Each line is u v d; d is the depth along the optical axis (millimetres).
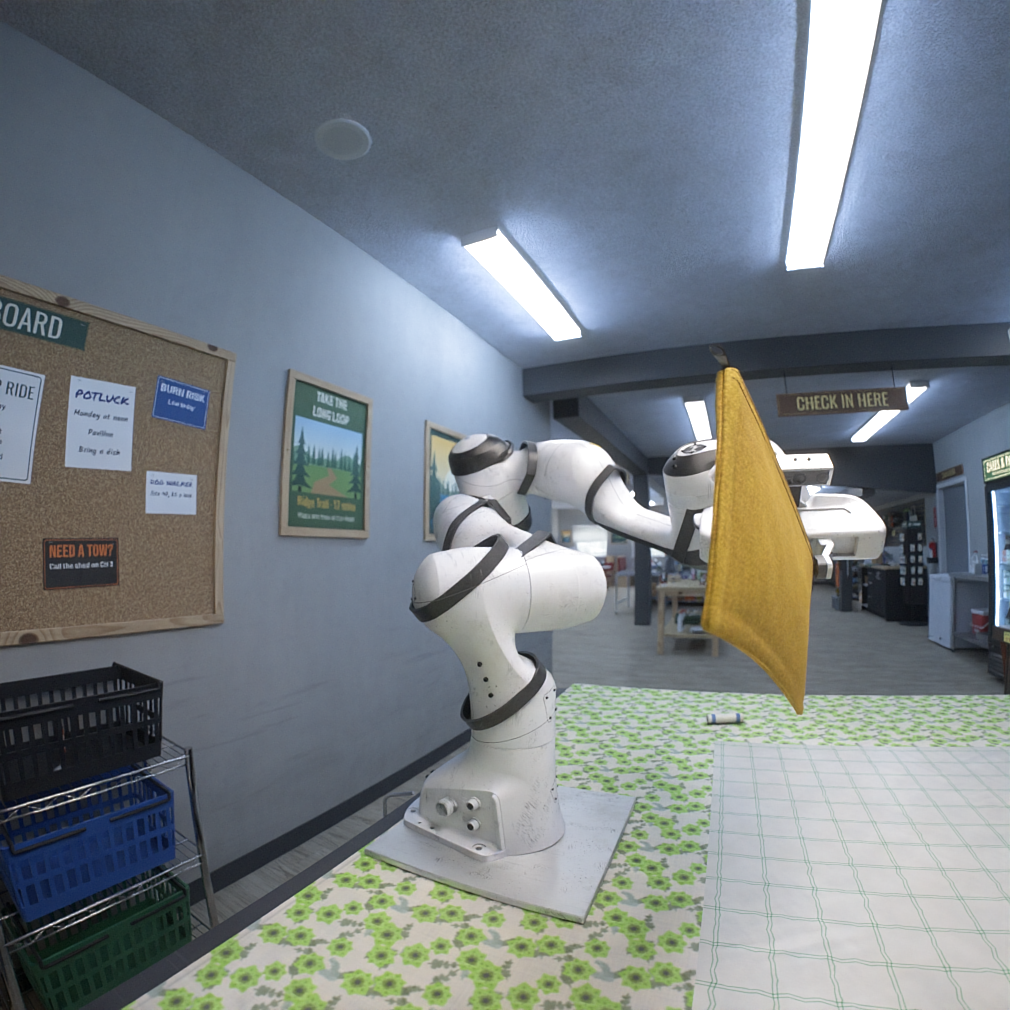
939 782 578
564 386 3780
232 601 1576
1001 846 402
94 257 1099
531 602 573
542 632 4170
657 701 1174
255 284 1650
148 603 1283
